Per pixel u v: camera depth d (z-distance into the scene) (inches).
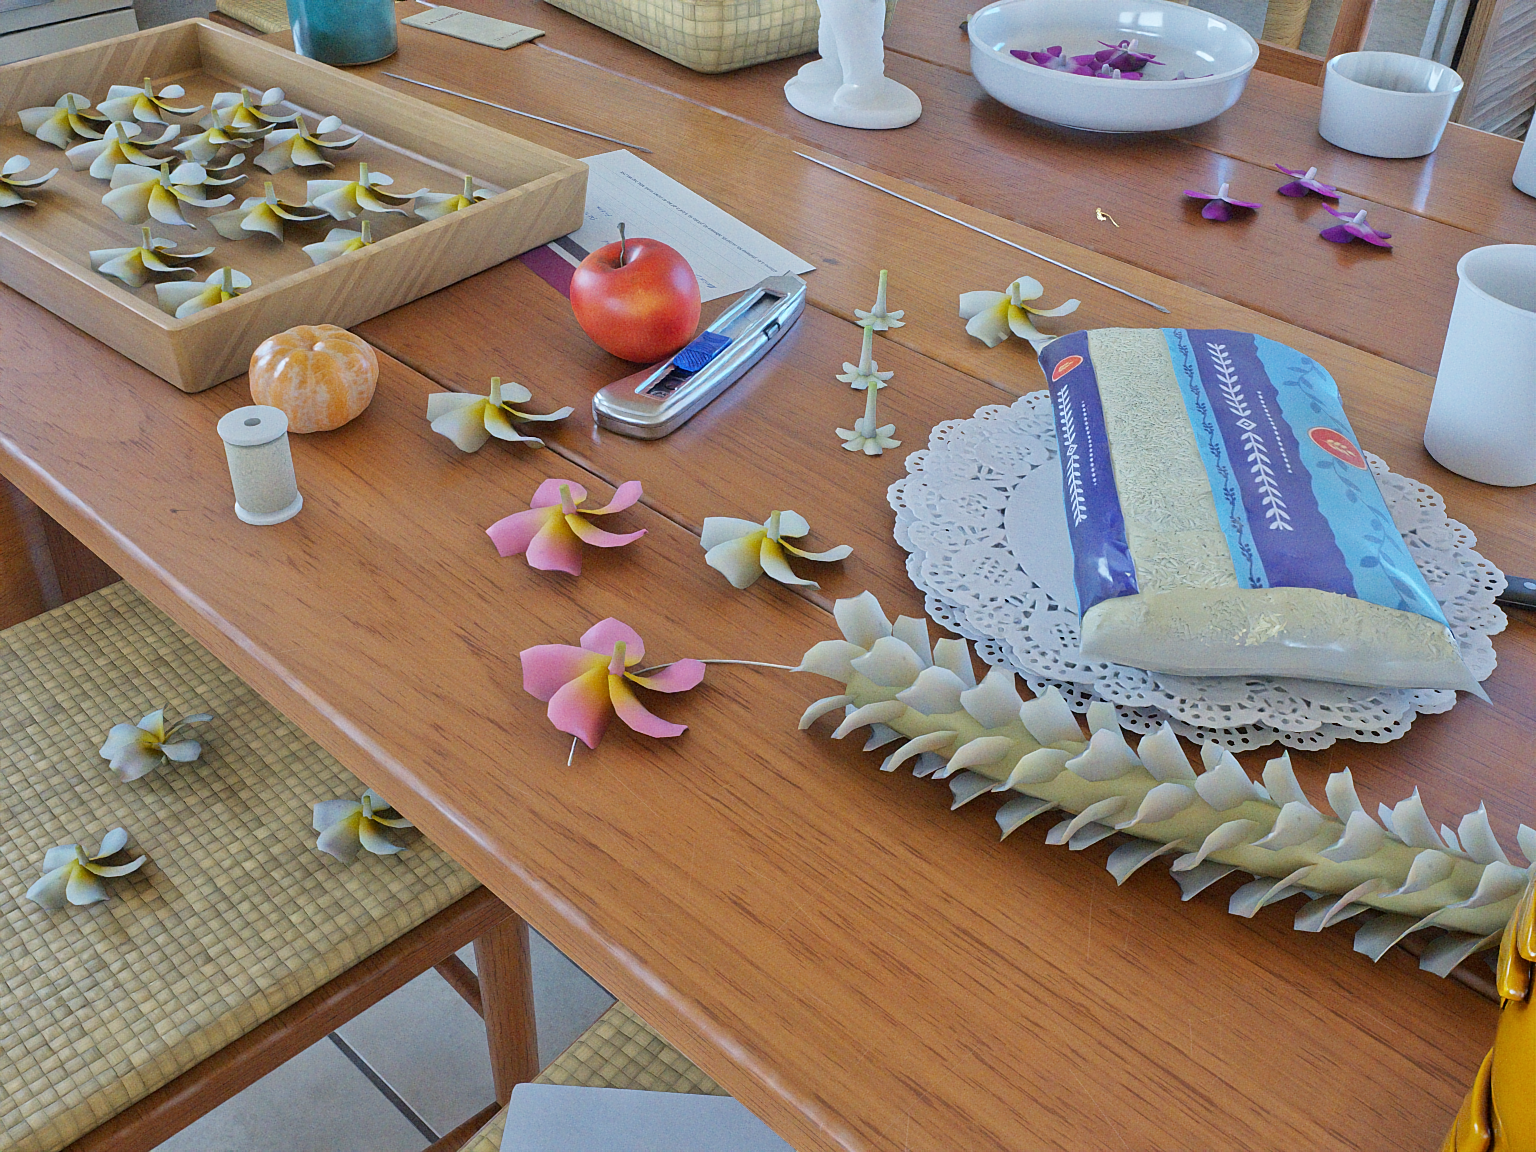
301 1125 49.43
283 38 46.25
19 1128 29.50
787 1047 17.73
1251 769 21.70
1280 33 92.28
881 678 21.09
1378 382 30.91
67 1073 30.51
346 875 34.88
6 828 35.74
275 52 40.47
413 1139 49.14
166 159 36.71
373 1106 50.06
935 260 34.95
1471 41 92.81
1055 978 18.64
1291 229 36.91
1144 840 19.99
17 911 33.77
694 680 22.59
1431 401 30.34
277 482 25.51
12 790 36.74
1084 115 40.21
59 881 34.06
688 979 18.47
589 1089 30.51
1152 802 19.05
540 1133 29.70
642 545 25.66
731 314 31.24
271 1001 32.28
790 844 20.29
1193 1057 17.77
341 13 43.28
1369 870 18.72
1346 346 32.12
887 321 32.34
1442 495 27.59
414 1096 50.41
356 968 33.75
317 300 30.32
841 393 29.94
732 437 28.51
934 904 19.53
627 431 28.28
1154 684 22.31
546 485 26.51
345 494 26.64
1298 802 18.86
